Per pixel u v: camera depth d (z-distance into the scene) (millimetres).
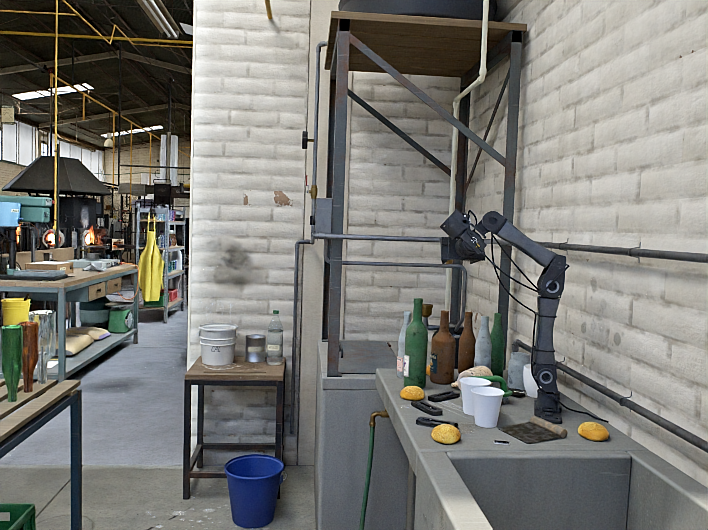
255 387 3249
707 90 1299
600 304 1743
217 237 3179
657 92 1489
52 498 2798
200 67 3107
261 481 2552
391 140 3216
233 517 2625
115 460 3267
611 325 1683
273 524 2634
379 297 3270
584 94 1882
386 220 3244
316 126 2970
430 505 1247
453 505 1130
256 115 3147
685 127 1381
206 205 3162
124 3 11919
